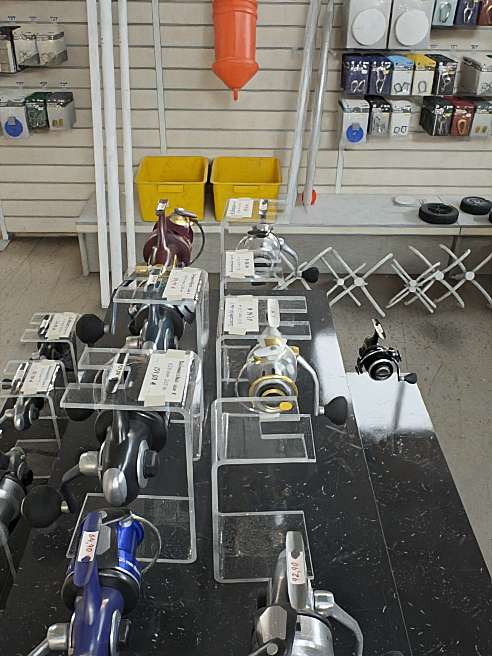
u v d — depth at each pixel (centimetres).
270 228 98.5
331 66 317.1
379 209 334.8
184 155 340.3
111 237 297.5
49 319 109.1
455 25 307.8
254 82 320.6
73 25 305.4
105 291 298.3
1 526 73.1
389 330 290.1
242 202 101.4
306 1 301.2
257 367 72.5
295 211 330.8
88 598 44.8
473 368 266.1
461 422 236.9
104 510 50.1
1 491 79.7
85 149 337.8
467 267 335.3
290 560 44.0
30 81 318.9
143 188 305.9
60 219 359.1
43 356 106.8
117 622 46.6
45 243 363.1
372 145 338.8
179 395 56.3
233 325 70.3
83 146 338.1
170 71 317.3
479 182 350.7
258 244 98.9
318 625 44.6
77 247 359.2
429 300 291.8
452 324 295.3
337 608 49.5
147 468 59.7
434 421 237.2
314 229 315.7
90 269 332.8
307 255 330.2
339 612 49.4
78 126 331.2
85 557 44.0
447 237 325.8
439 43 312.0
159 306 80.9
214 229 314.9
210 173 345.8
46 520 66.7
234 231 315.6
